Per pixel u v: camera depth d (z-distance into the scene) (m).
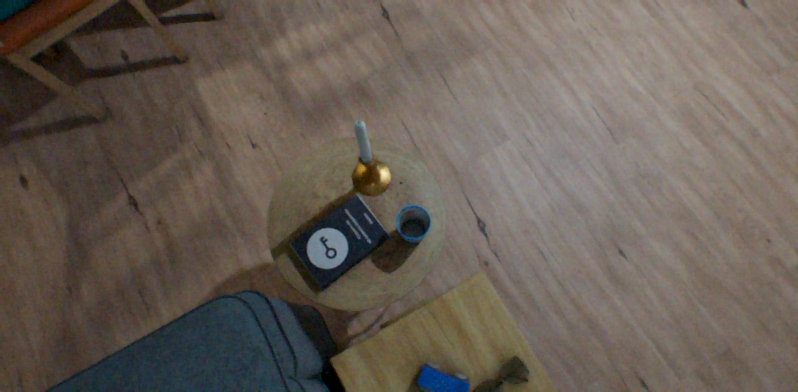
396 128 1.741
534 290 1.555
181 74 1.834
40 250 1.639
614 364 1.482
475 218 1.633
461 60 1.820
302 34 1.874
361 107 1.771
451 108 1.760
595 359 1.487
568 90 1.770
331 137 1.737
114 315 1.566
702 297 1.535
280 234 1.101
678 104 1.742
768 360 1.475
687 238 1.593
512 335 1.095
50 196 1.698
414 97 1.777
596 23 1.855
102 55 1.870
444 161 1.698
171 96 1.807
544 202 1.643
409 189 1.126
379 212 1.111
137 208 1.675
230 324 0.788
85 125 1.779
